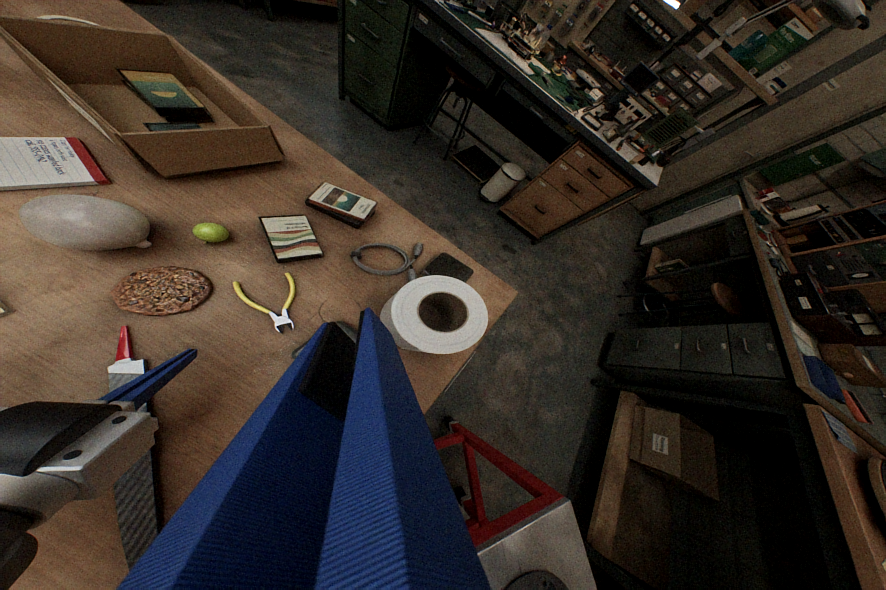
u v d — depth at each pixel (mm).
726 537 997
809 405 811
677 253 2473
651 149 1354
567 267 1961
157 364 262
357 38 1347
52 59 320
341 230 423
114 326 261
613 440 1168
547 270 1839
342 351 63
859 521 596
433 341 293
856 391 1006
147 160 311
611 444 1159
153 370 210
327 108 1648
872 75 1677
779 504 981
